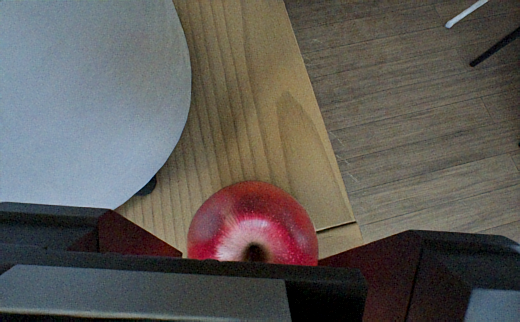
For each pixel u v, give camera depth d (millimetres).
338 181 199
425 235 62
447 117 1041
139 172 154
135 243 77
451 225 928
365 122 1026
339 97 1053
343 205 194
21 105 74
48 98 79
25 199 100
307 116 212
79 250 51
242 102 214
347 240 187
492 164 993
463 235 64
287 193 142
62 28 73
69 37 76
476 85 1084
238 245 123
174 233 186
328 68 1088
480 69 1105
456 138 1018
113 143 118
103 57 90
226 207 124
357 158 986
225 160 201
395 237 71
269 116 212
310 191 196
